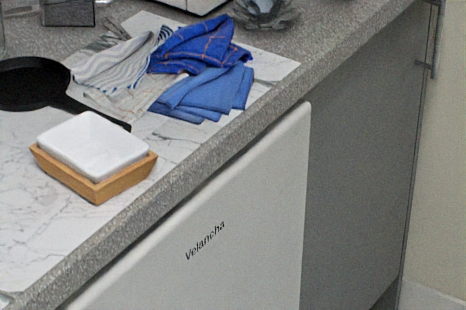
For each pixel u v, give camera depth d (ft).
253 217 5.299
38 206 4.400
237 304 5.470
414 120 7.137
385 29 6.251
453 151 7.355
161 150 4.714
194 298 5.061
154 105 4.923
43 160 4.488
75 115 4.917
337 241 6.694
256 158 5.122
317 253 6.489
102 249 4.278
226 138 4.820
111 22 5.548
